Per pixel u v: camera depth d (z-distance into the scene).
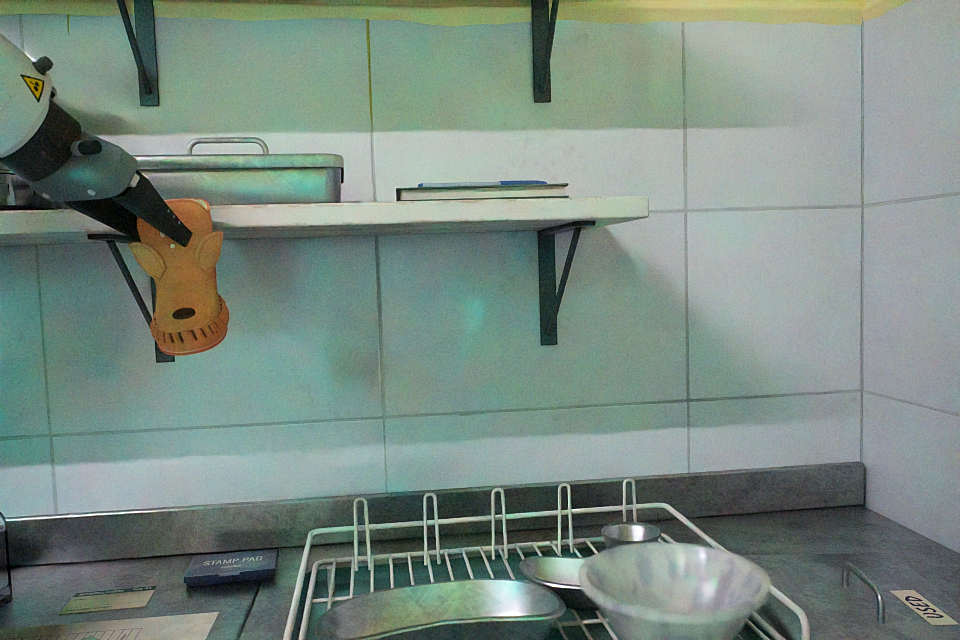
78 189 0.612
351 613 0.662
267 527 0.988
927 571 0.853
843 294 1.077
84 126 0.944
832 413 1.087
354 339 1.001
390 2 0.986
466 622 0.619
